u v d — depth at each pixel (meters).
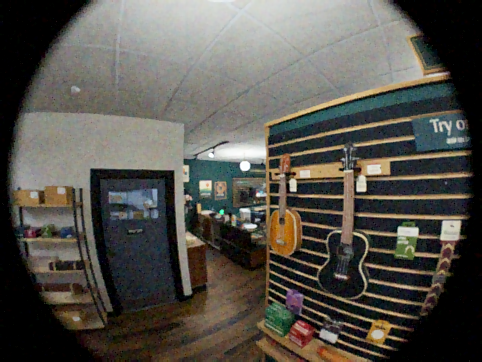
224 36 0.831
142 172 1.978
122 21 0.541
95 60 0.762
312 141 0.788
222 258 3.944
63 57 0.574
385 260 0.478
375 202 0.543
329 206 0.714
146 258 2.007
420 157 0.399
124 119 1.836
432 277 0.294
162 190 2.230
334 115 0.701
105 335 1.058
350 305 0.558
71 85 0.906
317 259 0.743
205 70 1.184
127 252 1.840
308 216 0.804
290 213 0.780
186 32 0.761
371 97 0.545
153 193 4.225
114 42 0.676
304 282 0.789
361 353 0.419
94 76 0.929
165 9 0.554
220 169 6.591
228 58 1.058
